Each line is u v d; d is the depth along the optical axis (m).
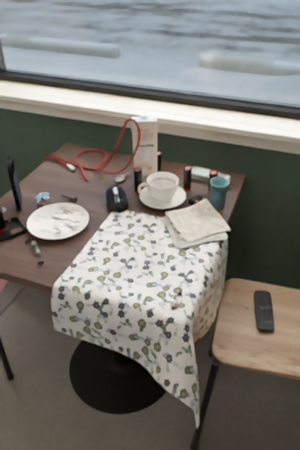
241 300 1.368
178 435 1.493
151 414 1.554
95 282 1.021
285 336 1.254
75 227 1.184
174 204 1.265
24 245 1.139
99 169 1.427
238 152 1.489
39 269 1.064
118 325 0.975
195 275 1.034
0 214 1.151
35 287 1.041
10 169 1.170
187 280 1.023
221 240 1.153
